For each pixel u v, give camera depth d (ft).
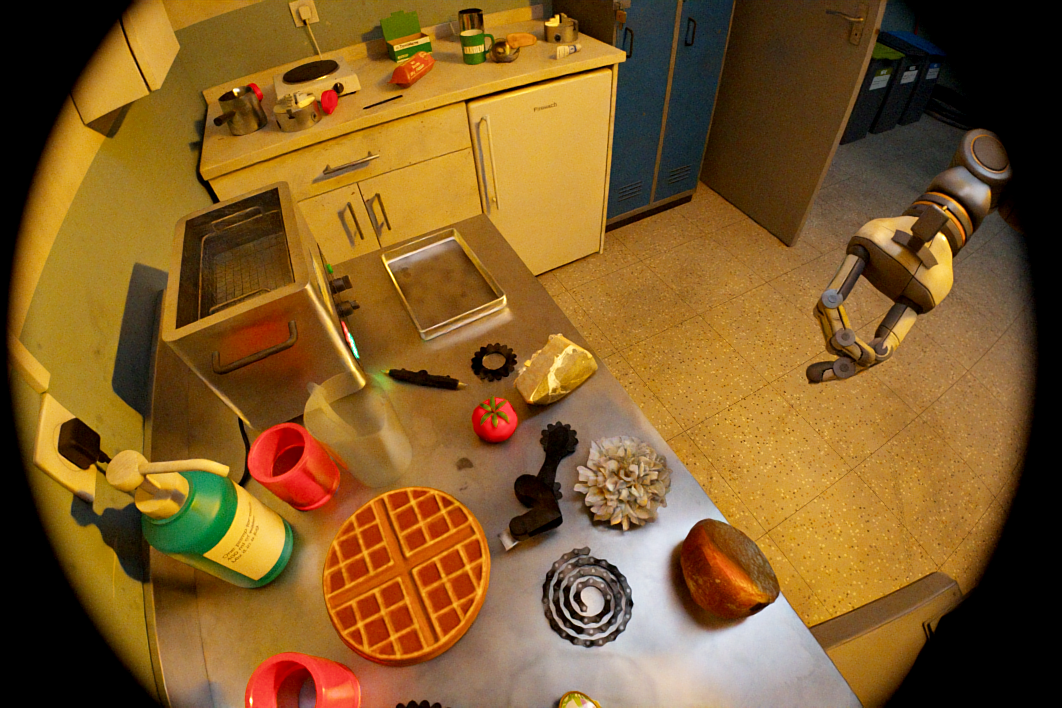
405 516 1.579
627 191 6.872
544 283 6.685
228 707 1.274
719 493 4.507
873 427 4.813
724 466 4.690
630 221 7.442
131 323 1.923
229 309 1.510
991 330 5.543
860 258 1.179
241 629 1.448
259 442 1.610
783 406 5.093
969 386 5.014
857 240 1.196
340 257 4.947
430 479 1.793
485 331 2.286
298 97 3.881
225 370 1.494
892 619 2.880
